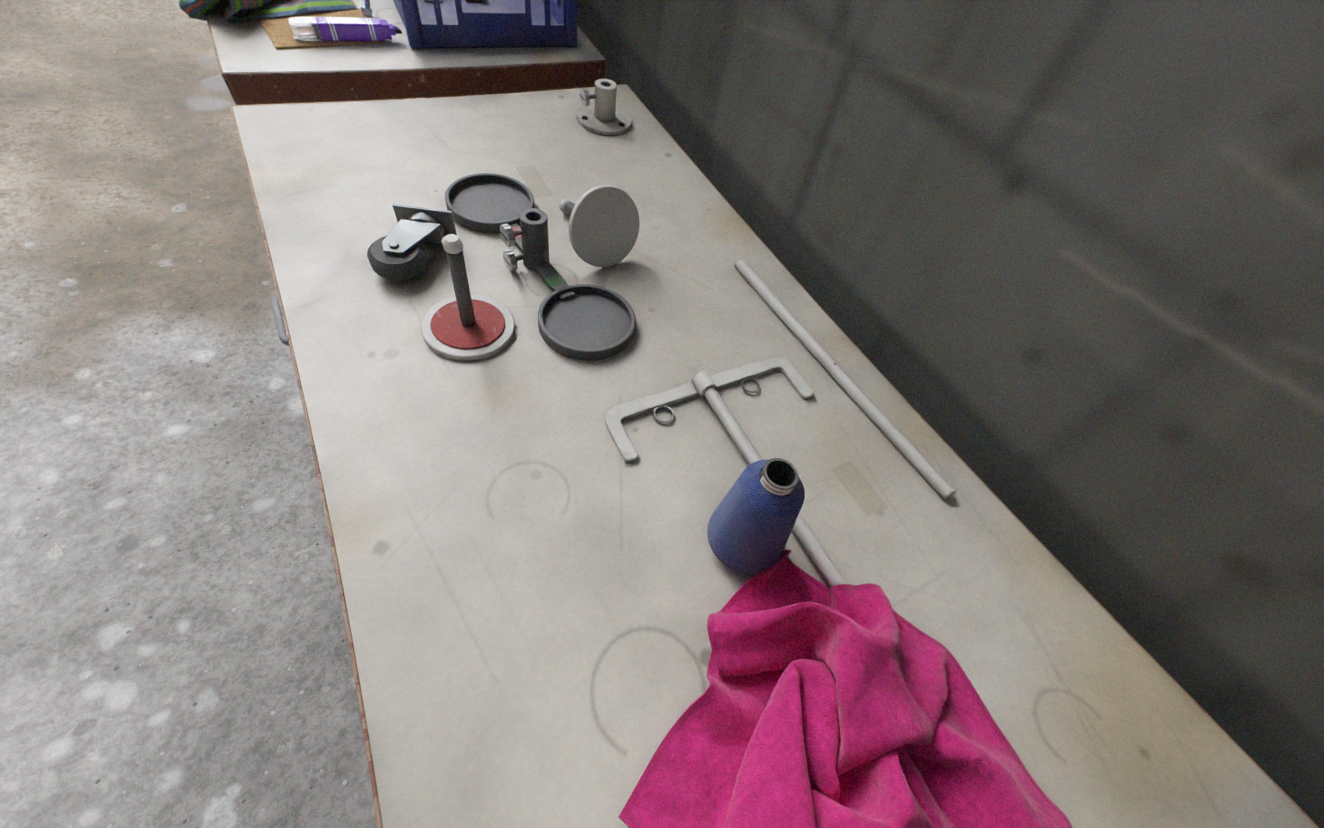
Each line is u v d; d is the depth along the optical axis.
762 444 0.559
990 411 0.575
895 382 0.670
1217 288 0.406
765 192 0.778
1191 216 0.407
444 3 1.027
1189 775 0.436
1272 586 0.432
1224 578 0.454
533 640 0.422
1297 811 0.434
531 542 0.466
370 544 0.449
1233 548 0.443
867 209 0.635
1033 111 0.470
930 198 0.566
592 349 0.585
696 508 0.506
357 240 0.653
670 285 0.684
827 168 0.670
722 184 0.861
